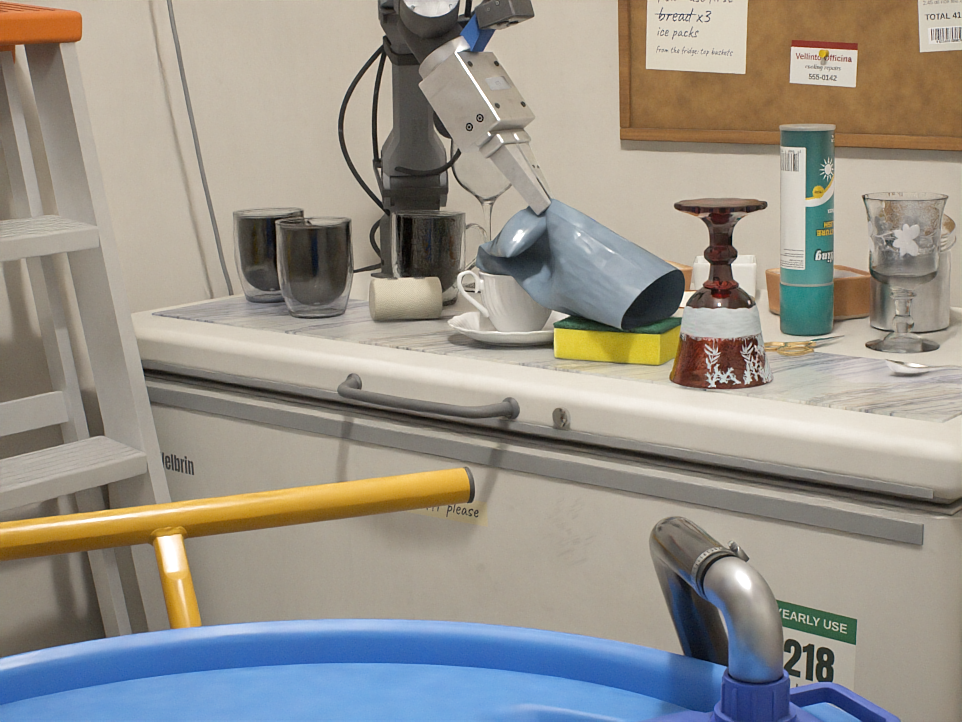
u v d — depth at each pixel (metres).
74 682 0.738
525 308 1.707
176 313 1.970
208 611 1.904
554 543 1.555
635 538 1.494
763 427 1.386
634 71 2.202
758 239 2.133
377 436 1.679
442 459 1.630
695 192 2.183
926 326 1.734
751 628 0.540
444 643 0.756
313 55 2.292
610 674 0.726
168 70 2.106
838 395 1.448
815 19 2.020
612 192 2.268
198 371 1.836
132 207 2.086
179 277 2.155
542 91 2.316
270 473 1.796
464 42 1.666
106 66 2.033
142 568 1.884
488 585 1.618
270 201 2.261
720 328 1.484
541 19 2.297
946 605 1.313
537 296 1.671
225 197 2.200
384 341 1.757
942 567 1.307
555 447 1.552
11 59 1.839
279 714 0.653
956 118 1.924
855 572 1.354
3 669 0.724
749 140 2.101
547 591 1.571
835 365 1.574
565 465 1.529
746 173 2.129
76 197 1.826
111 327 1.831
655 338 1.588
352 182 2.375
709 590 0.559
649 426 1.459
